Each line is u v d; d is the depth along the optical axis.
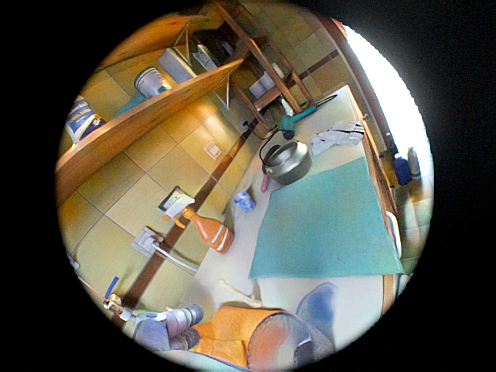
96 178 0.474
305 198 0.443
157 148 0.646
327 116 0.723
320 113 0.805
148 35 0.598
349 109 0.625
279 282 0.322
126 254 0.477
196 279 0.524
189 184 0.700
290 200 0.481
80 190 0.434
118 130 0.394
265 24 1.139
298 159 0.493
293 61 1.271
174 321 0.089
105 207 0.472
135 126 0.472
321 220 0.357
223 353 0.259
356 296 0.214
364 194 0.321
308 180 0.487
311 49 1.160
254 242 0.464
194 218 0.486
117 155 0.536
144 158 0.600
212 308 0.387
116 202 0.500
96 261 0.415
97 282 0.397
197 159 0.763
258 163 0.907
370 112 1.310
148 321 0.072
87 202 0.441
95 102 0.515
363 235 0.268
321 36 1.067
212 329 0.316
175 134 0.719
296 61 1.263
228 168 0.882
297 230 0.384
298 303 0.266
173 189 0.636
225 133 0.944
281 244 0.387
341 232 0.303
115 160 0.527
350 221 0.305
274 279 0.335
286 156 0.639
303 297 0.268
